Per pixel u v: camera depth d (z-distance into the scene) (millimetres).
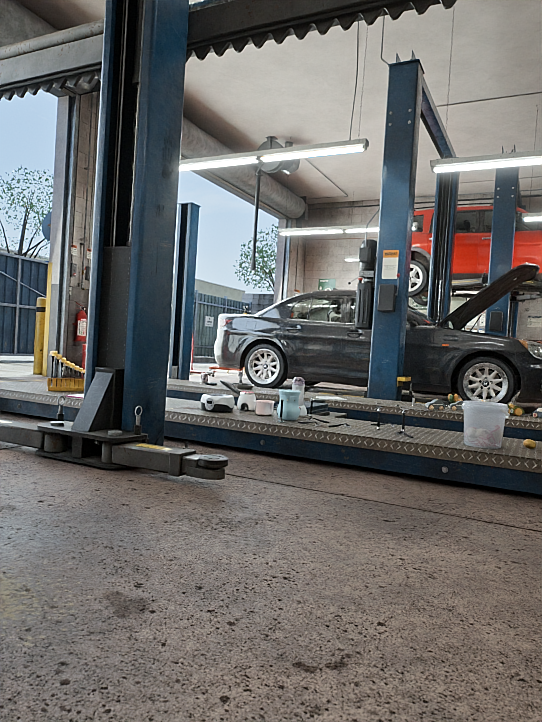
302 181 12495
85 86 6983
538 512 2115
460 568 1499
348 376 6888
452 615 1221
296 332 7190
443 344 6354
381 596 1295
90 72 3151
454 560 1556
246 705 871
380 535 1731
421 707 894
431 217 9596
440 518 1956
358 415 4334
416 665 1014
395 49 6872
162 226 2649
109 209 2748
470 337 6254
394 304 5801
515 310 10869
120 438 2345
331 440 2690
